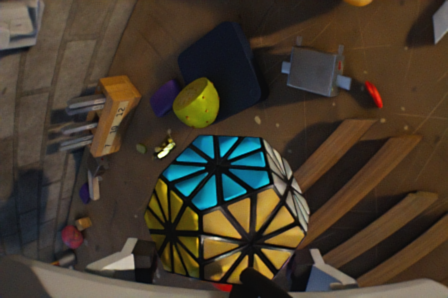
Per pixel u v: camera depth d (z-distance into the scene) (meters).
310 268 0.140
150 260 0.142
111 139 0.584
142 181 0.604
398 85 0.280
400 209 0.289
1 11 0.312
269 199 0.129
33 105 0.534
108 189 0.708
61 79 0.540
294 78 0.327
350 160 0.335
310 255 0.148
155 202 0.149
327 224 0.353
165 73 0.496
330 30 0.315
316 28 0.325
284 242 0.134
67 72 0.538
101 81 0.519
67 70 0.534
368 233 0.319
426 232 0.271
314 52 0.305
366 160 0.322
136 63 0.539
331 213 0.347
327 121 0.344
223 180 0.135
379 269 0.315
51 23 0.427
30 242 0.929
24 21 0.354
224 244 0.127
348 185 0.326
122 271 0.135
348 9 0.294
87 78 0.589
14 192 0.678
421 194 0.276
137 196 0.629
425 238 0.272
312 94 0.349
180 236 0.135
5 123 0.507
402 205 0.287
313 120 0.355
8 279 0.091
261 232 0.131
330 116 0.340
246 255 0.131
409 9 0.249
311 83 0.316
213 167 0.142
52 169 0.732
